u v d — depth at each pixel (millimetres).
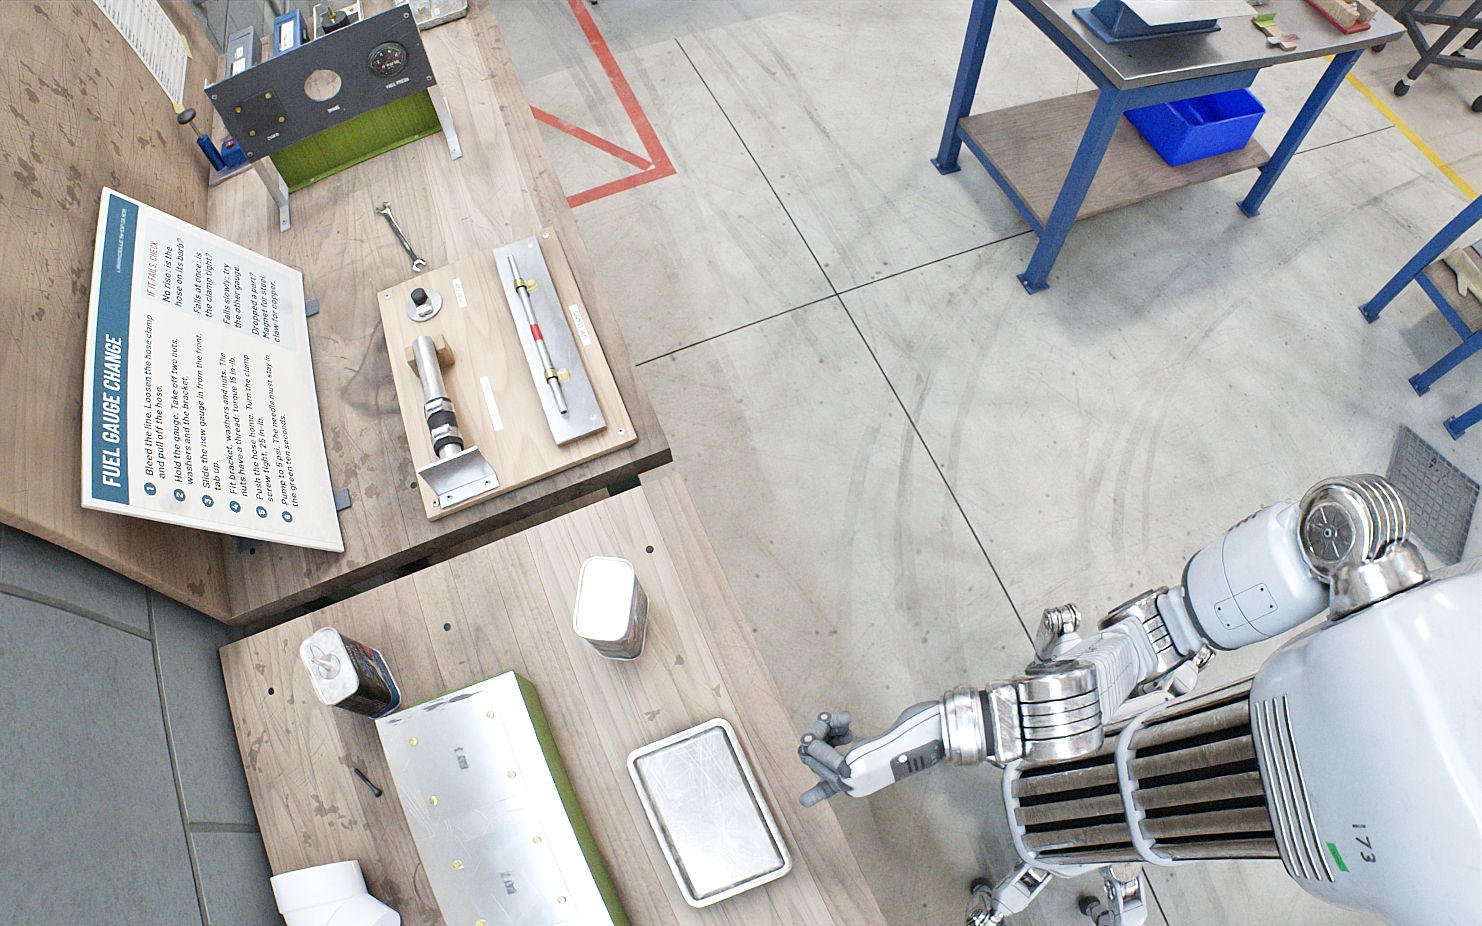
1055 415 1929
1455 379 2003
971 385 1963
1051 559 1770
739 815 724
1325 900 561
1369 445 1897
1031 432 1908
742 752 734
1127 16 1338
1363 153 2452
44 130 666
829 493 1840
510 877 628
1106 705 587
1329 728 541
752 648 799
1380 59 2754
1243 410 1941
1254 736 668
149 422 656
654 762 745
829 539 1793
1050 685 535
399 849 700
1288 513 629
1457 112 2611
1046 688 536
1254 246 2197
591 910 620
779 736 761
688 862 703
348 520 853
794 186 2240
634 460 887
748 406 1935
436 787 661
